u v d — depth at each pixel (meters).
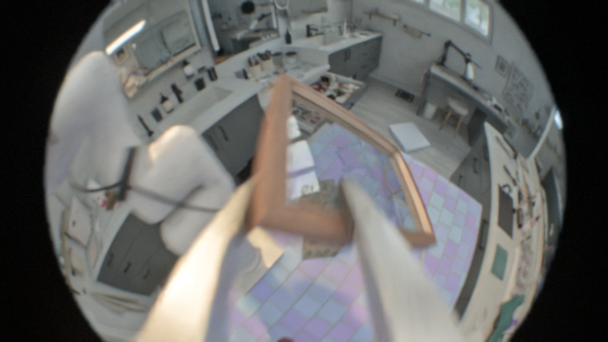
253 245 0.510
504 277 0.285
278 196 0.080
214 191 0.264
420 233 0.148
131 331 0.292
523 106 0.809
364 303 0.409
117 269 0.530
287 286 0.457
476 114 1.673
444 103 2.138
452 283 0.381
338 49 1.386
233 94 0.949
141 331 0.383
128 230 0.611
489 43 0.779
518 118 0.958
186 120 1.072
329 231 0.086
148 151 0.181
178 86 0.979
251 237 0.525
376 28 1.969
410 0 1.218
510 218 0.426
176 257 1.028
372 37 1.769
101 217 0.526
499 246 0.377
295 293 0.444
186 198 0.263
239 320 0.393
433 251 0.462
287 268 0.488
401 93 2.425
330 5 1.587
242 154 1.199
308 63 1.474
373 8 1.692
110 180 0.122
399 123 2.044
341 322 0.383
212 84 1.096
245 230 0.078
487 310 0.234
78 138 0.053
